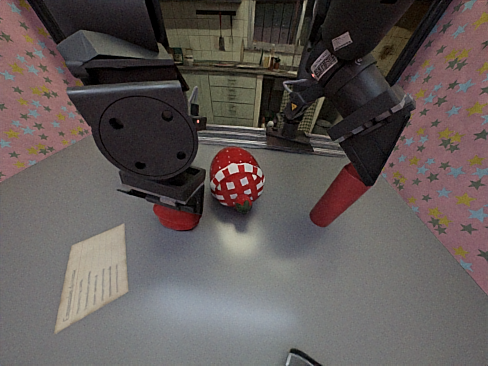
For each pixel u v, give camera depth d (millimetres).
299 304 202
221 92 1508
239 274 229
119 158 78
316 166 466
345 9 94
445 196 286
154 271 222
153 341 163
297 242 275
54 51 405
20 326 158
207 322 182
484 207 228
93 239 249
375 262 250
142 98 68
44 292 185
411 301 206
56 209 288
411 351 165
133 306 186
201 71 1369
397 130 134
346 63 144
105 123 66
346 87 147
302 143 514
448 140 287
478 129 243
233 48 1606
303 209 335
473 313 194
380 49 1428
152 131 79
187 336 170
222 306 196
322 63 152
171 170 98
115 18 78
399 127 131
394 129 135
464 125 263
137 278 212
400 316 192
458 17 273
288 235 285
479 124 242
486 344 168
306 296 210
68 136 476
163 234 269
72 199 311
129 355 152
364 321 188
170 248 251
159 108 74
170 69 103
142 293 199
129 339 162
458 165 269
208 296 204
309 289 217
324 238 283
